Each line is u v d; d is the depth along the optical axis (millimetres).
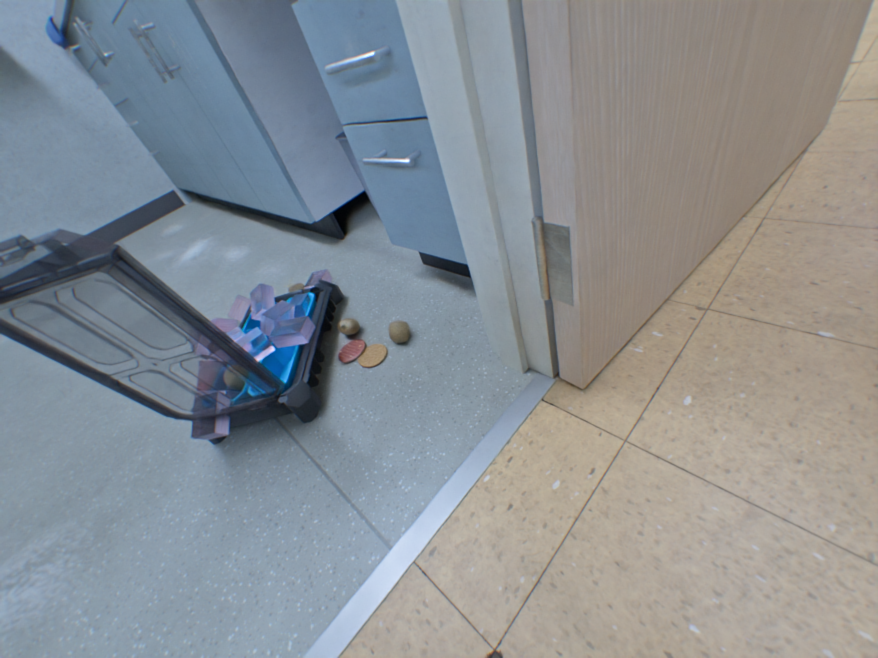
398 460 604
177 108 1351
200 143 1435
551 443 549
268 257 1375
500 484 528
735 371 546
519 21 319
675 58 387
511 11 309
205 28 869
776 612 362
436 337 790
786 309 594
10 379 1272
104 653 522
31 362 1323
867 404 465
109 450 840
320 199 1191
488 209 449
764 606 367
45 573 649
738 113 544
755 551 398
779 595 369
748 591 378
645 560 420
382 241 1193
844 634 339
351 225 1361
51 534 710
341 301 1005
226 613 512
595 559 434
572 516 473
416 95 562
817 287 606
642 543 432
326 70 597
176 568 583
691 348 594
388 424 662
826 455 440
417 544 501
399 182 733
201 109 1197
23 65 1804
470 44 348
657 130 420
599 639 384
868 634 335
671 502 452
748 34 468
